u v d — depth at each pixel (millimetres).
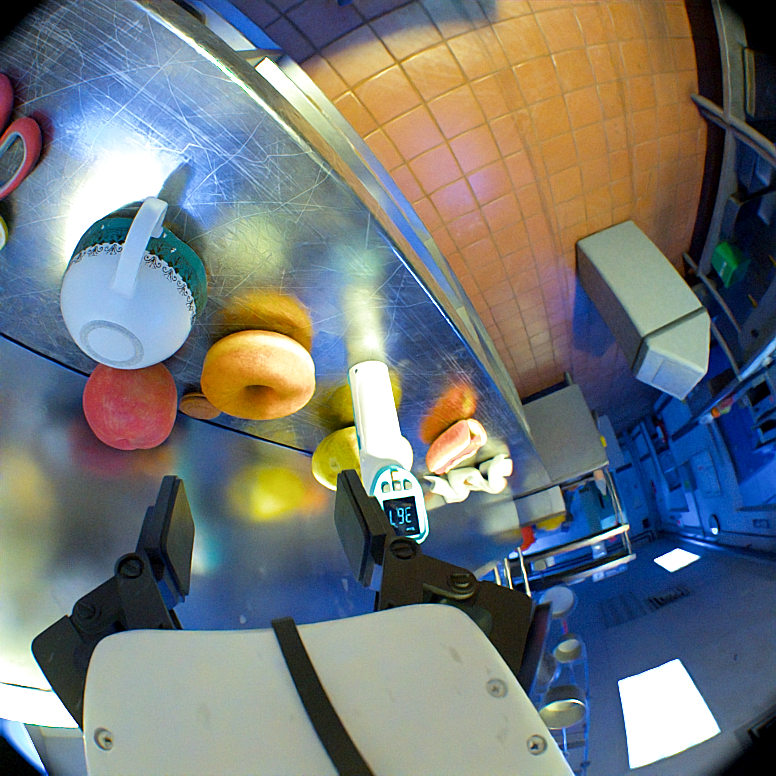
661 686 834
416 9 422
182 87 74
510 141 832
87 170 85
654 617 1846
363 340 258
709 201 927
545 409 2502
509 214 1124
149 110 76
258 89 89
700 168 765
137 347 136
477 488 791
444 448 464
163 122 85
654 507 5044
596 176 936
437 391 362
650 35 300
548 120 744
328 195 144
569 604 1565
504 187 1007
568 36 435
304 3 372
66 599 121
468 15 432
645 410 4820
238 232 151
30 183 69
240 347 203
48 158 65
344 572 423
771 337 642
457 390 369
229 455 346
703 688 519
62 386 190
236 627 245
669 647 1208
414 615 65
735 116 313
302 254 175
